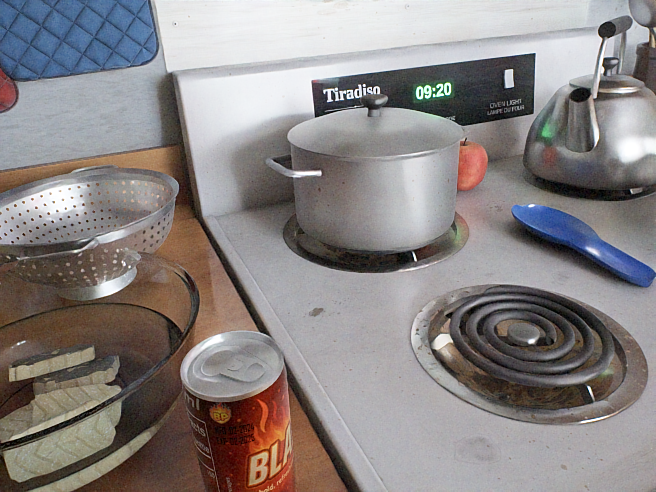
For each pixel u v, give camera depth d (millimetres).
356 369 439
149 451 377
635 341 453
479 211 715
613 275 552
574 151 716
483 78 846
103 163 730
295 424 393
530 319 471
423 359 445
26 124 690
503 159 905
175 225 730
